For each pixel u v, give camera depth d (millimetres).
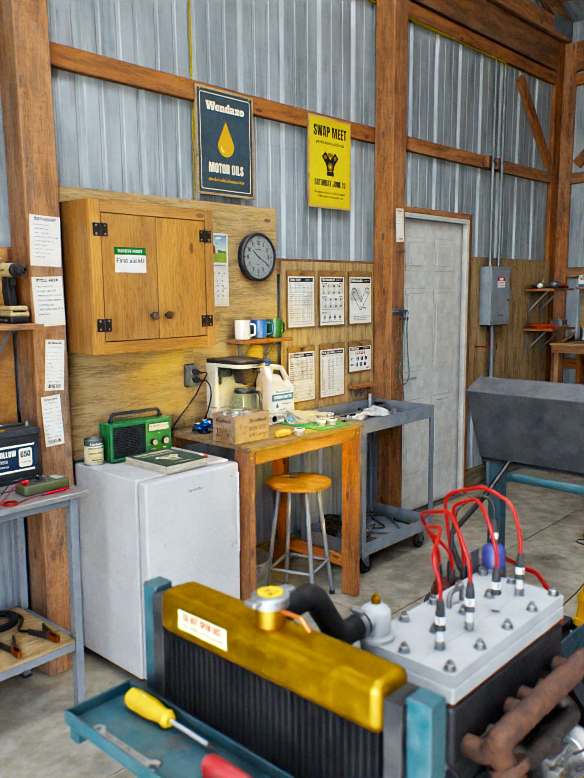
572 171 6430
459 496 5542
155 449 3218
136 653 2922
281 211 4050
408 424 5032
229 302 3731
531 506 5290
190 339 3219
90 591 3114
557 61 6246
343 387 4452
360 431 3888
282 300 4011
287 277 4011
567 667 1442
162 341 3109
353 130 4358
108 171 3216
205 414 3675
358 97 4426
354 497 3685
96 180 3177
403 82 4448
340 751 956
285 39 3939
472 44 5241
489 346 5536
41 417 2887
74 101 3074
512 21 5628
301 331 4146
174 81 3388
